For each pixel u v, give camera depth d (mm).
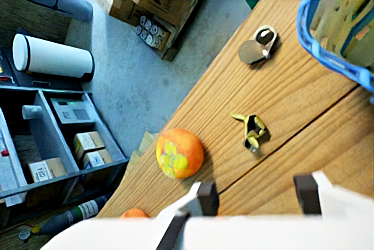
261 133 231
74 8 1828
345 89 193
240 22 1091
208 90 285
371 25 175
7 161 1295
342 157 199
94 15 1954
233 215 276
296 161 223
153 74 1524
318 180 98
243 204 266
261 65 238
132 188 410
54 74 1853
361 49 182
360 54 183
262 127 231
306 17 120
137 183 399
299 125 219
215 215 115
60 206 1564
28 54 1576
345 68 110
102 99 1979
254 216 258
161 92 1487
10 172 1261
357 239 54
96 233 90
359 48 182
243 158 261
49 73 1807
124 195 430
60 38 2325
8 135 1269
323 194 90
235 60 257
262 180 248
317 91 207
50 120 1566
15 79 1844
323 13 134
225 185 280
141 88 1618
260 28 224
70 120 1749
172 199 344
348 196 81
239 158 264
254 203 256
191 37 1291
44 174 1347
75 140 1758
